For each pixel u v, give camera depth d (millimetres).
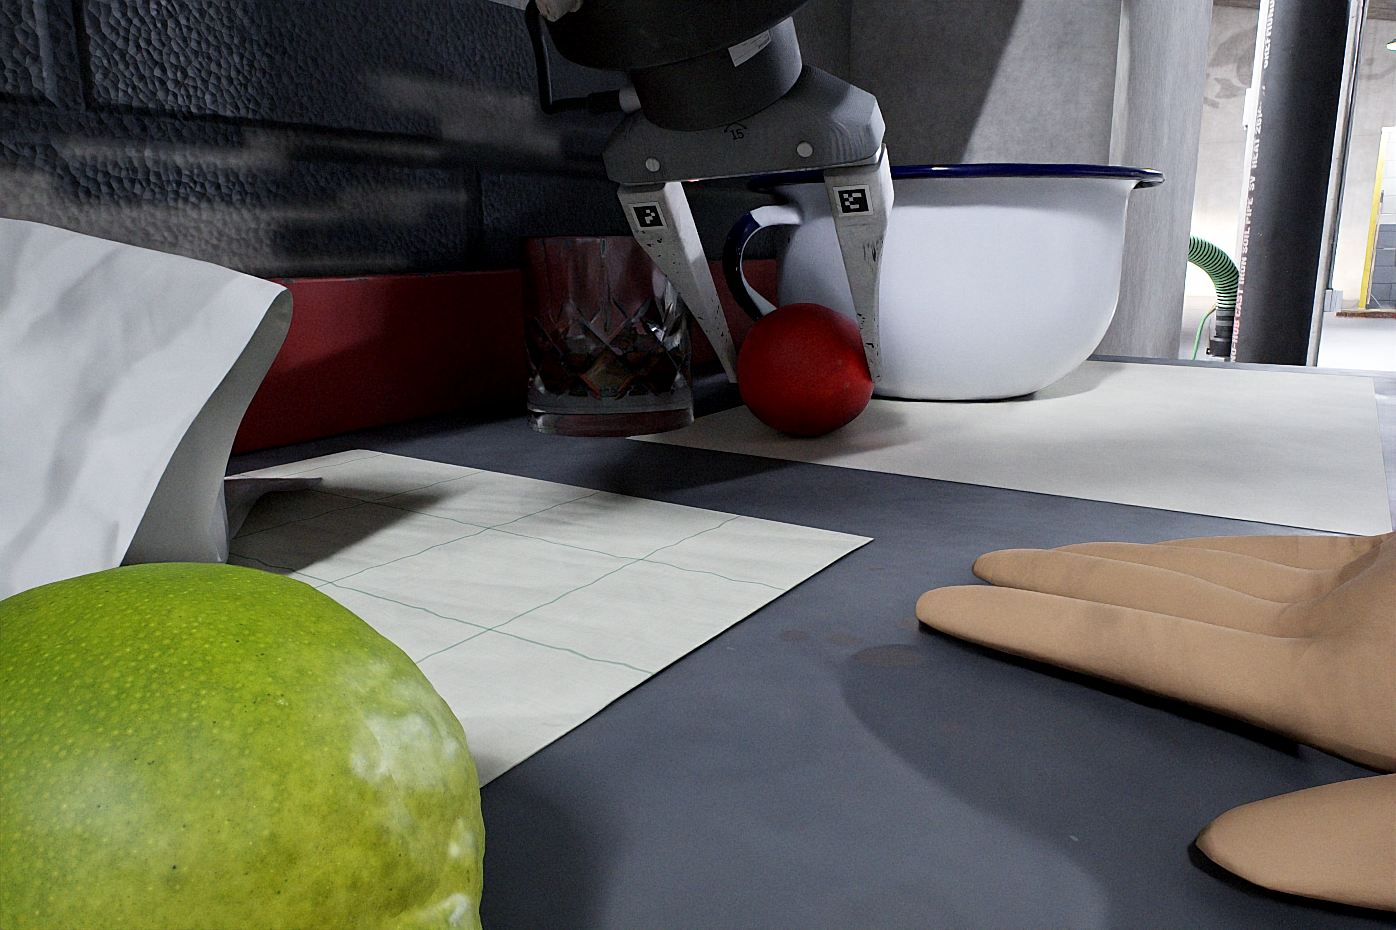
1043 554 243
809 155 347
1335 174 5258
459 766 104
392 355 491
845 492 362
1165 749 180
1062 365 541
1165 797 164
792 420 441
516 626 236
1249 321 2303
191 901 81
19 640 93
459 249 541
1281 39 2173
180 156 408
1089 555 248
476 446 446
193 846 82
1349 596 179
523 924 135
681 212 401
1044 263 502
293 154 451
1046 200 496
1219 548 238
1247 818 140
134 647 91
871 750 180
